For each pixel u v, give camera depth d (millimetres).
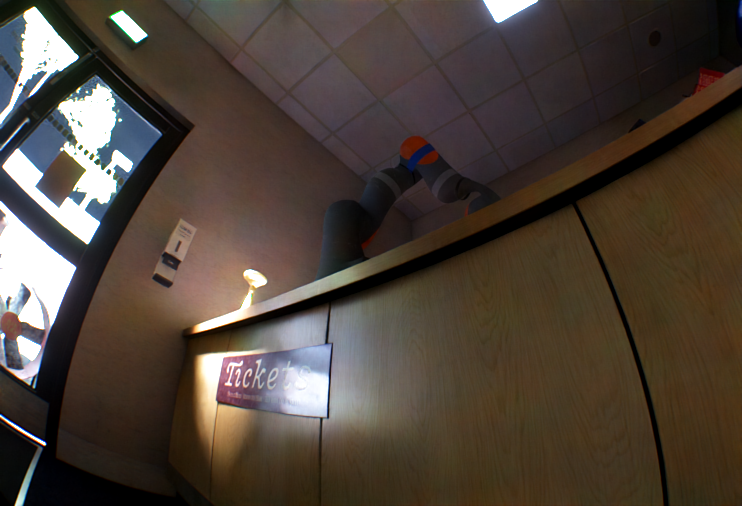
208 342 958
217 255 1519
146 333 947
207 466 525
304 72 2399
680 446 153
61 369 489
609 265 357
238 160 1970
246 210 1856
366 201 1183
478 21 2156
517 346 373
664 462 153
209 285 1386
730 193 272
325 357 567
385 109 2715
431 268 556
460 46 2316
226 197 1755
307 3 1981
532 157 3193
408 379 437
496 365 373
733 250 237
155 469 562
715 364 185
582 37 2210
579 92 2611
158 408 787
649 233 340
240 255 1661
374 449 377
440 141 3001
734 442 104
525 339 373
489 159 3195
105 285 865
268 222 1979
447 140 2995
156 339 976
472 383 375
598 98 2652
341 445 410
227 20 1975
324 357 569
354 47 2279
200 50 1984
